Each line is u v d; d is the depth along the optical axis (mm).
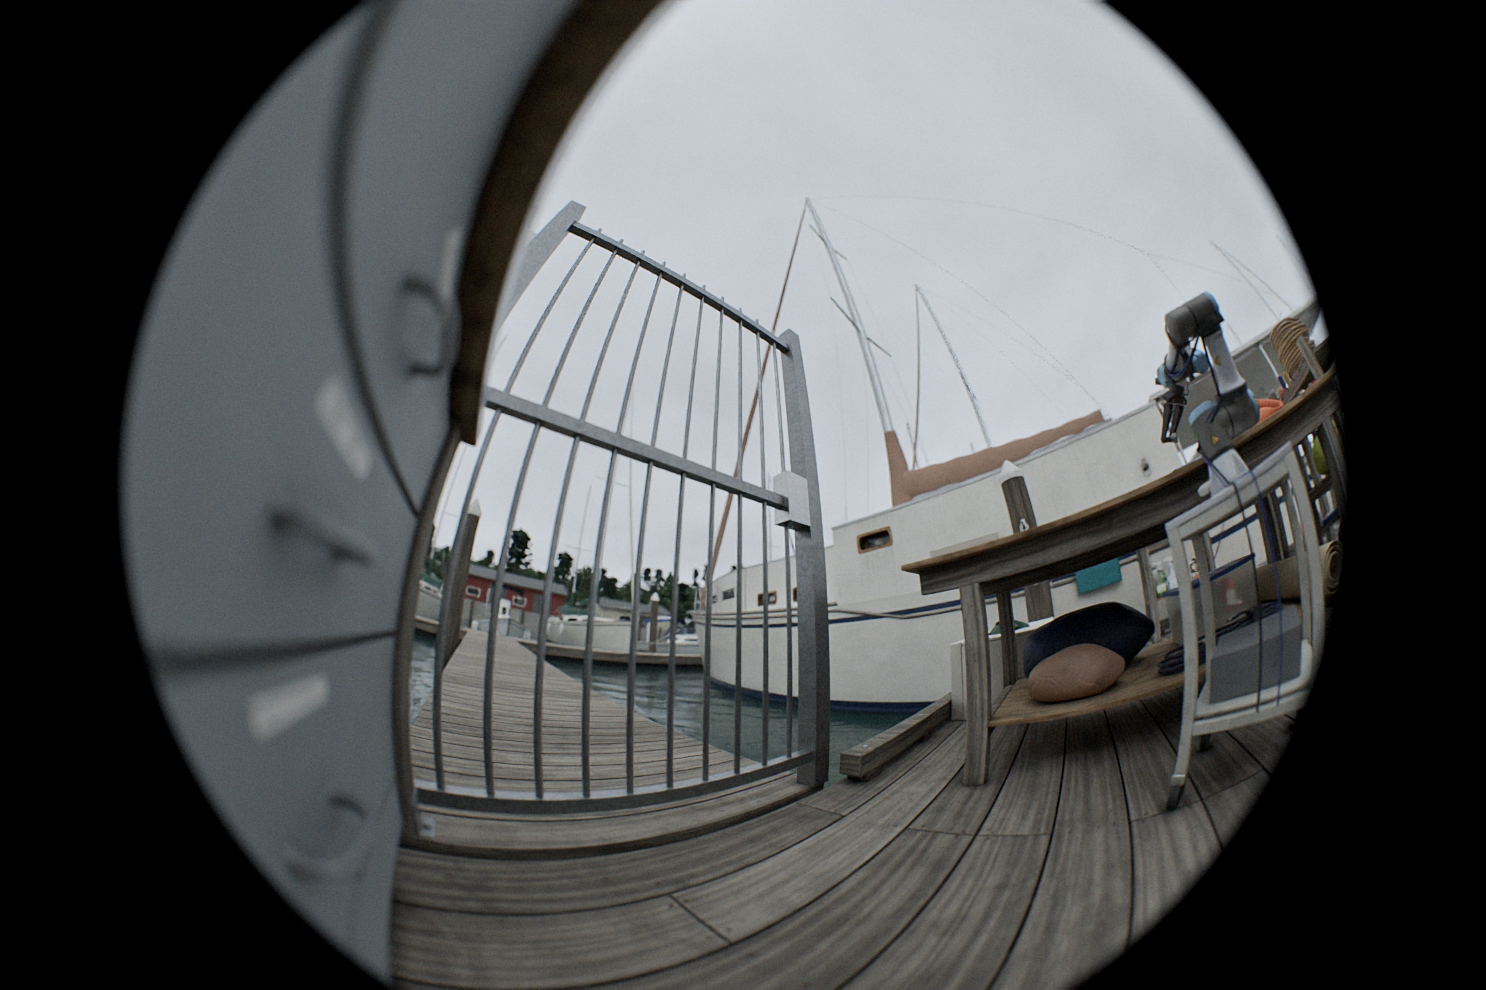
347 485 157
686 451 1075
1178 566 280
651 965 139
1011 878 193
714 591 8468
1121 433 2020
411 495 345
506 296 314
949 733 1188
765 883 380
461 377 402
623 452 938
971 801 544
